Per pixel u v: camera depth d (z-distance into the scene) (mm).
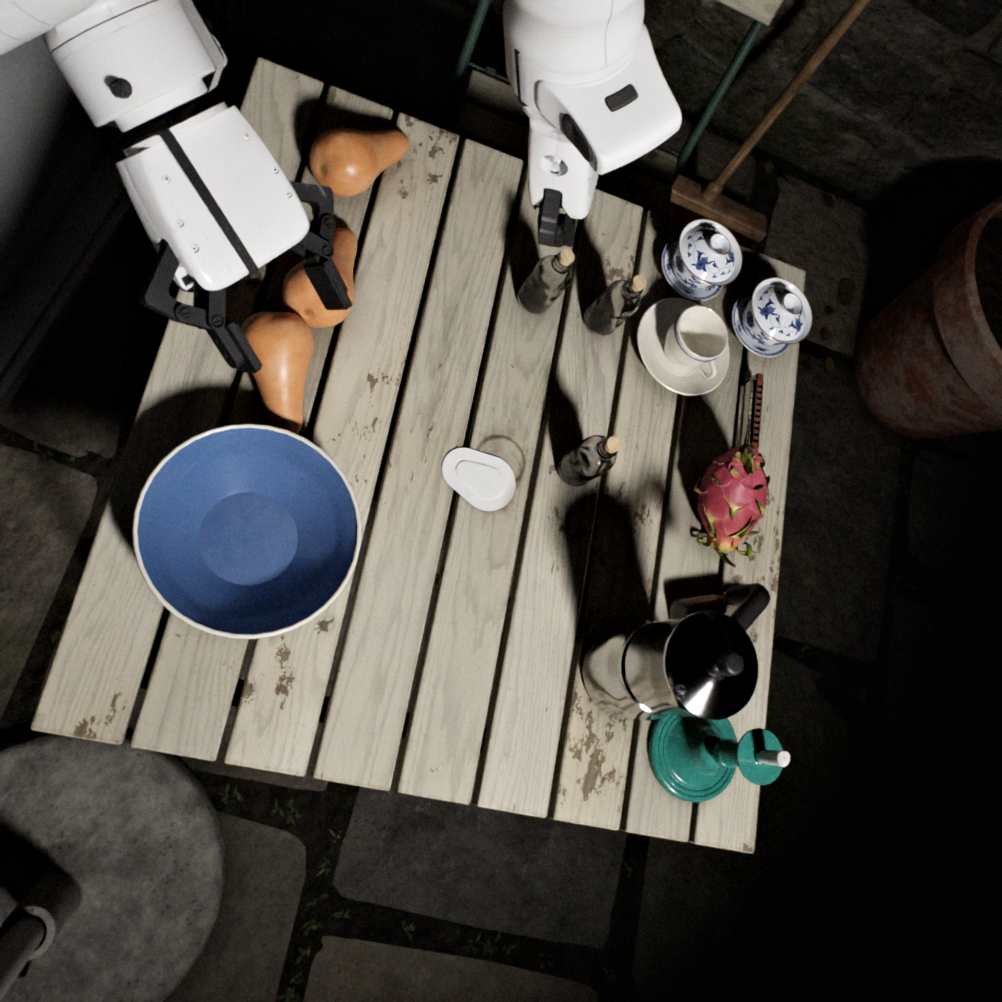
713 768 846
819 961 1657
